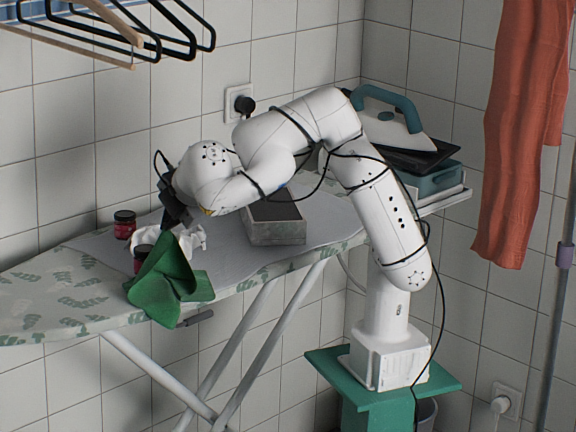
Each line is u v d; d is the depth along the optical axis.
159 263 2.129
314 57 2.815
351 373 2.110
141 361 2.302
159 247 2.069
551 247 2.681
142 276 2.067
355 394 2.044
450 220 2.875
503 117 2.389
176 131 2.550
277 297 2.980
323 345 3.190
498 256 2.473
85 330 1.995
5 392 2.401
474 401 2.963
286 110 1.890
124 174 2.474
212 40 1.936
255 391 3.027
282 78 2.752
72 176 2.370
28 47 2.196
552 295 2.498
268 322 2.982
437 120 2.826
